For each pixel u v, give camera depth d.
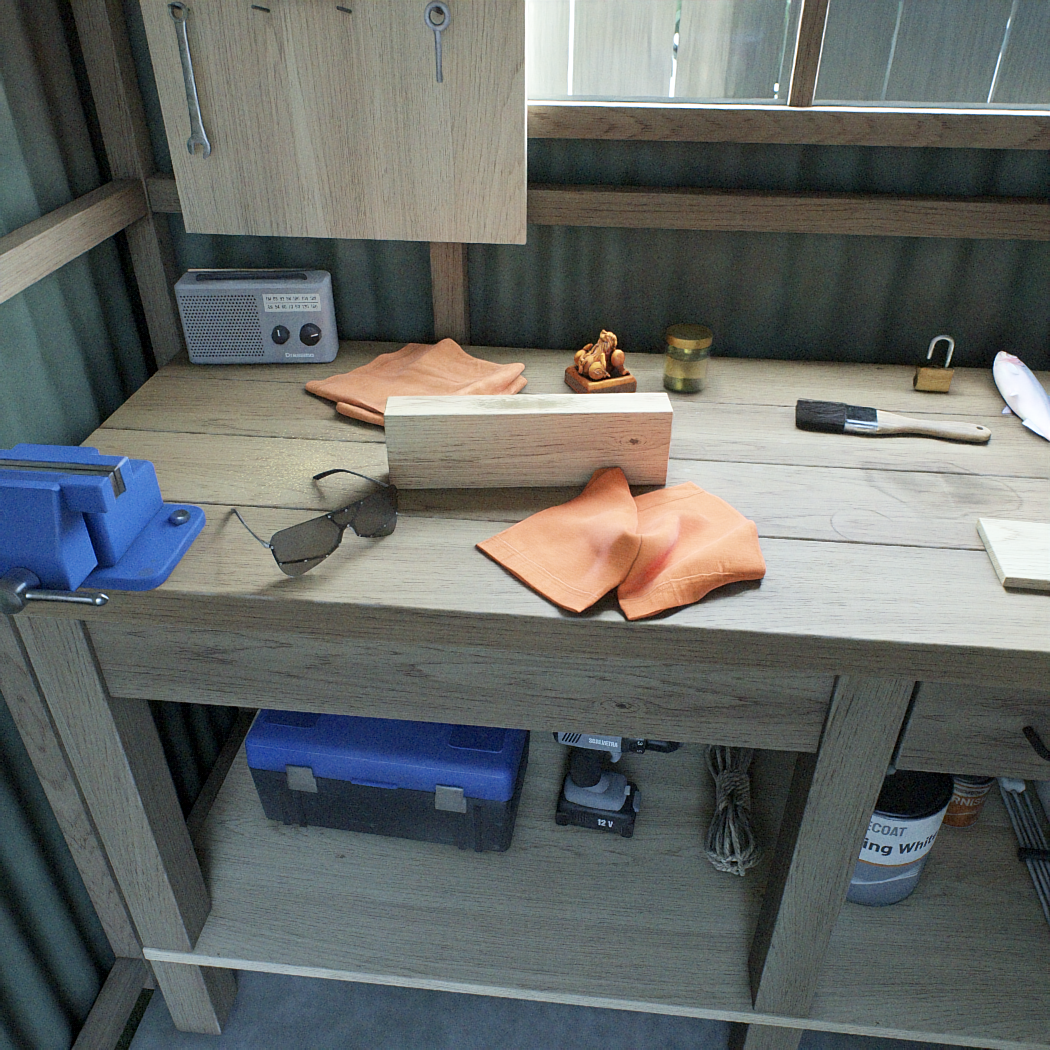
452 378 1.207
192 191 1.233
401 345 1.323
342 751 1.317
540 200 1.216
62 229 1.082
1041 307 1.270
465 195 1.198
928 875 1.353
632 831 1.401
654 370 1.253
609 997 1.201
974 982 1.219
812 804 0.962
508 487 0.999
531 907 1.309
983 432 1.079
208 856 1.378
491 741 1.328
